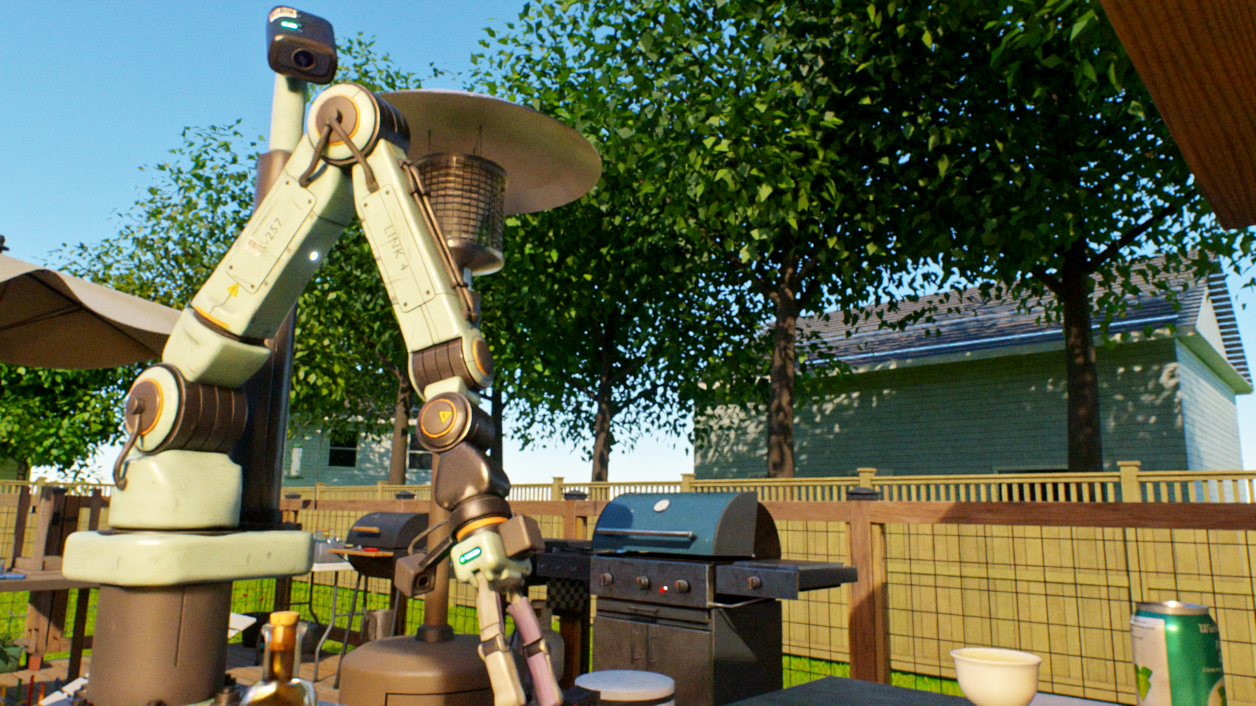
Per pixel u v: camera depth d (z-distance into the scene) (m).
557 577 3.894
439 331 0.633
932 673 7.569
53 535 5.740
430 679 1.853
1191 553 6.368
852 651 3.385
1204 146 0.604
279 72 0.832
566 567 3.651
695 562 3.188
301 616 11.205
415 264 0.642
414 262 0.642
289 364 0.828
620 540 3.457
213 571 0.662
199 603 0.660
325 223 0.678
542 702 0.544
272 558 0.710
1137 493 6.631
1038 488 7.183
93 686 0.635
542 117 2.117
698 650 3.097
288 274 0.682
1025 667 0.783
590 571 3.515
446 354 0.627
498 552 0.552
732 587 3.035
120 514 0.655
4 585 3.732
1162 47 0.478
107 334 4.952
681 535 3.162
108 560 0.634
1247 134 0.584
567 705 2.321
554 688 0.546
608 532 3.429
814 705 0.838
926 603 7.716
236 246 0.682
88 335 4.888
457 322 0.632
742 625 3.226
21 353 4.903
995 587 7.325
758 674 3.271
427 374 0.630
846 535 3.474
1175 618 0.685
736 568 3.035
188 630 0.651
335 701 4.627
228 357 0.684
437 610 2.064
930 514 3.228
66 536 5.796
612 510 3.598
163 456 0.670
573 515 4.605
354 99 0.647
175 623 0.646
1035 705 1.322
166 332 4.070
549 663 0.556
